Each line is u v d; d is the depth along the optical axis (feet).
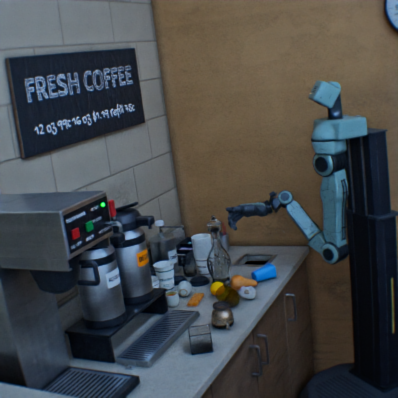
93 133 8.561
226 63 10.078
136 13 9.888
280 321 8.881
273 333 8.566
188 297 8.628
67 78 8.029
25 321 6.043
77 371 6.525
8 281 5.848
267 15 9.590
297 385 9.690
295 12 9.392
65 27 8.112
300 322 9.888
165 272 8.758
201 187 10.829
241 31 9.835
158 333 7.366
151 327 7.569
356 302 9.213
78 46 8.386
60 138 7.864
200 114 10.497
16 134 7.182
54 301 6.495
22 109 7.189
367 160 8.353
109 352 6.839
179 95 10.573
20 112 7.155
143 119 9.870
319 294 10.384
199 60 10.262
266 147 10.149
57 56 7.835
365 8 8.928
